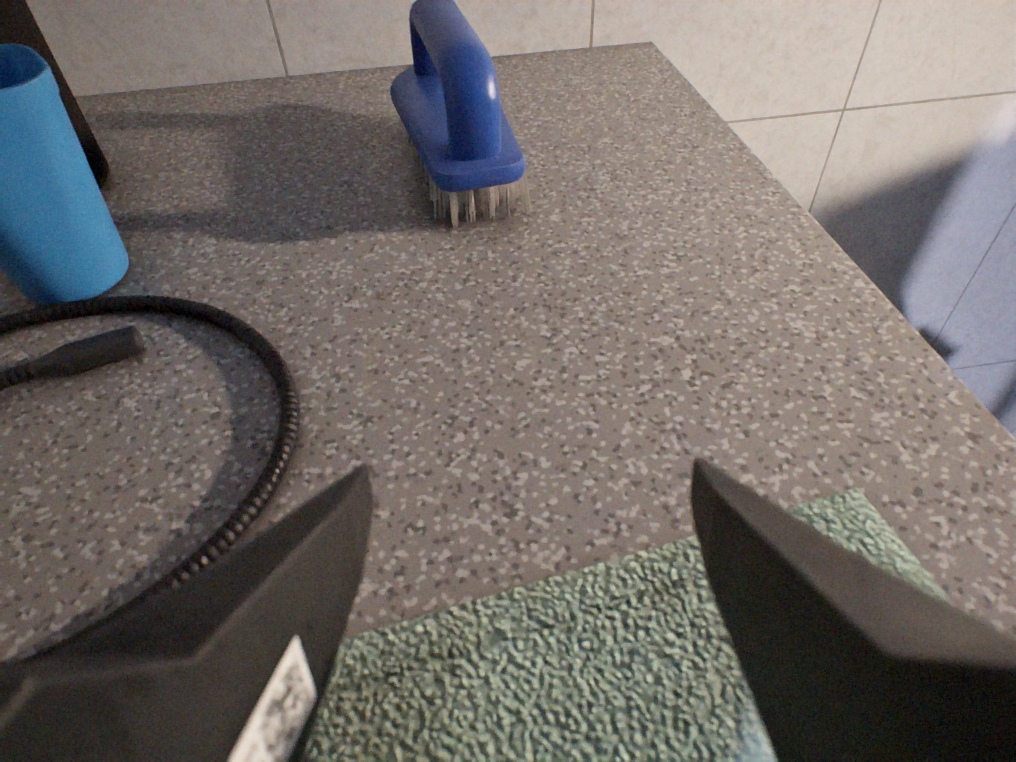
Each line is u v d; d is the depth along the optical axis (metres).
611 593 0.195
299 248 0.341
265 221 0.361
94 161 0.379
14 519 0.228
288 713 0.092
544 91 0.472
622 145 0.408
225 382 0.272
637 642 0.185
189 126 0.454
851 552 0.088
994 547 0.206
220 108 0.474
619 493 0.226
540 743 0.168
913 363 0.264
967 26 0.573
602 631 0.187
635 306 0.297
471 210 0.342
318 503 0.108
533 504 0.224
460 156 0.321
